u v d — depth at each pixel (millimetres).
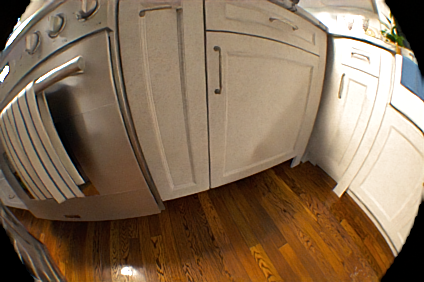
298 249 397
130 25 234
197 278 354
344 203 511
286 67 450
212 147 508
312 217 515
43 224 321
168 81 354
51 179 187
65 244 313
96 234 448
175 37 298
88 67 195
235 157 589
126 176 358
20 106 85
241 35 337
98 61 199
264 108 512
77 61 133
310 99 579
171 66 336
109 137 288
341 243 324
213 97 414
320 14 656
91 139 270
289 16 329
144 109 361
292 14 326
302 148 778
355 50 304
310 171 794
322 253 332
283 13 319
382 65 181
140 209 446
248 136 555
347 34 288
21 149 109
